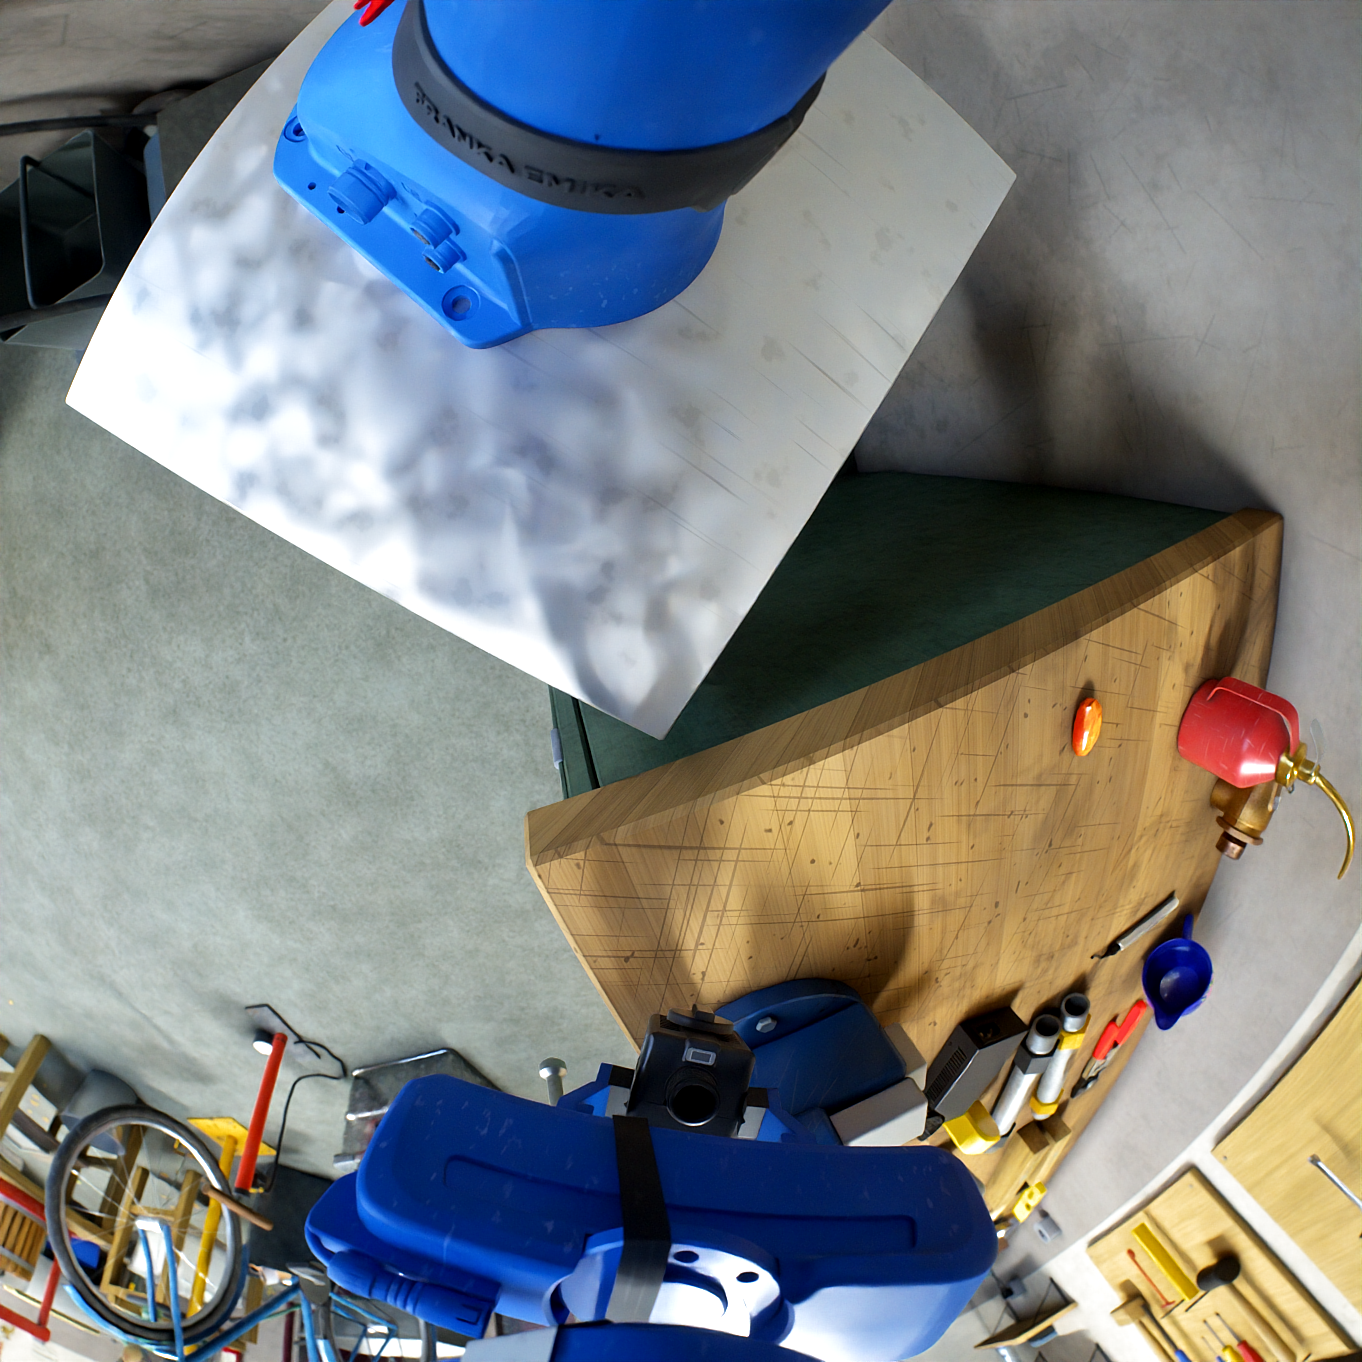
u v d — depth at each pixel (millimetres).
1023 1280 1150
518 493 266
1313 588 356
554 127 106
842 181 252
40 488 787
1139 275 430
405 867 1216
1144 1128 653
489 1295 85
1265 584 383
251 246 200
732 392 275
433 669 1110
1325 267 232
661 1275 92
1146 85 290
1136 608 331
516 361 249
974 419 796
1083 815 379
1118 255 442
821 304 271
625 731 399
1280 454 355
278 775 1089
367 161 158
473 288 226
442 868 1237
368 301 224
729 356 269
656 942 308
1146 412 501
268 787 1090
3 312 476
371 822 1167
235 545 948
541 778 1228
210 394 216
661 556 291
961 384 792
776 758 304
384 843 1188
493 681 1145
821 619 488
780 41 74
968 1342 1494
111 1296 662
